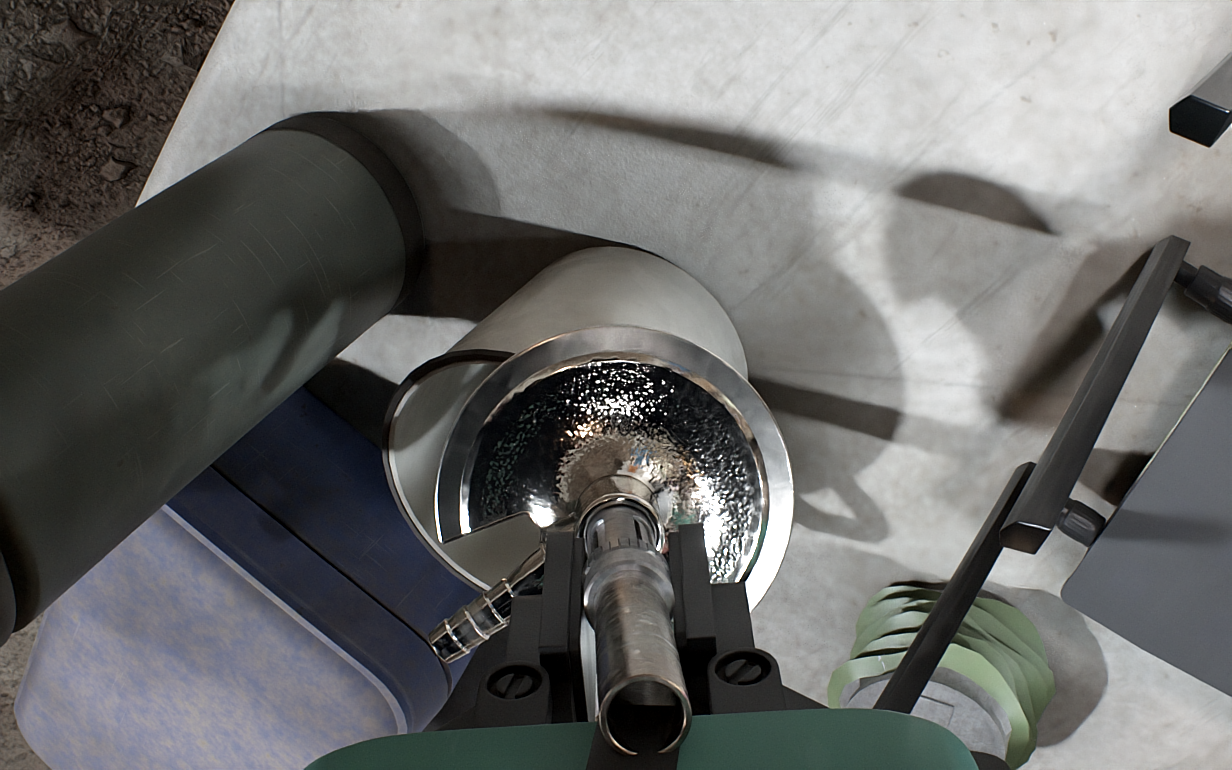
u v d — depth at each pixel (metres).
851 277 0.416
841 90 0.387
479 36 0.424
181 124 0.492
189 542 0.459
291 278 0.407
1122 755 0.465
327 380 0.525
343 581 0.474
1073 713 0.465
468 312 0.481
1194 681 0.438
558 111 0.427
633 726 0.197
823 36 0.381
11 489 0.315
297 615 0.460
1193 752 0.453
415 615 0.481
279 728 0.488
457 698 0.590
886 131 0.388
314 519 0.486
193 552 0.459
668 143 0.418
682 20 0.396
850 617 0.482
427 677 0.473
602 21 0.406
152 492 0.364
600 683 0.198
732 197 0.418
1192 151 0.356
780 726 0.196
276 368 0.404
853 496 0.456
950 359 0.416
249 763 0.509
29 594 0.328
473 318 0.481
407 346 0.500
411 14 0.430
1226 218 0.361
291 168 0.429
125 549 0.471
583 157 0.432
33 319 0.344
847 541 0.466
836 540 0.468
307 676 0.464
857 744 0.192
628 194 0.432
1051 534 0.433
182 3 1.152
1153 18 0.342
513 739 0.197
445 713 0.599
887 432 0.438
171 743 0.526
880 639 0.444
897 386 0.429
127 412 0.349
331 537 0.484
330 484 0.501
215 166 0.427
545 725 0.200
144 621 0.489
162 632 0.488
